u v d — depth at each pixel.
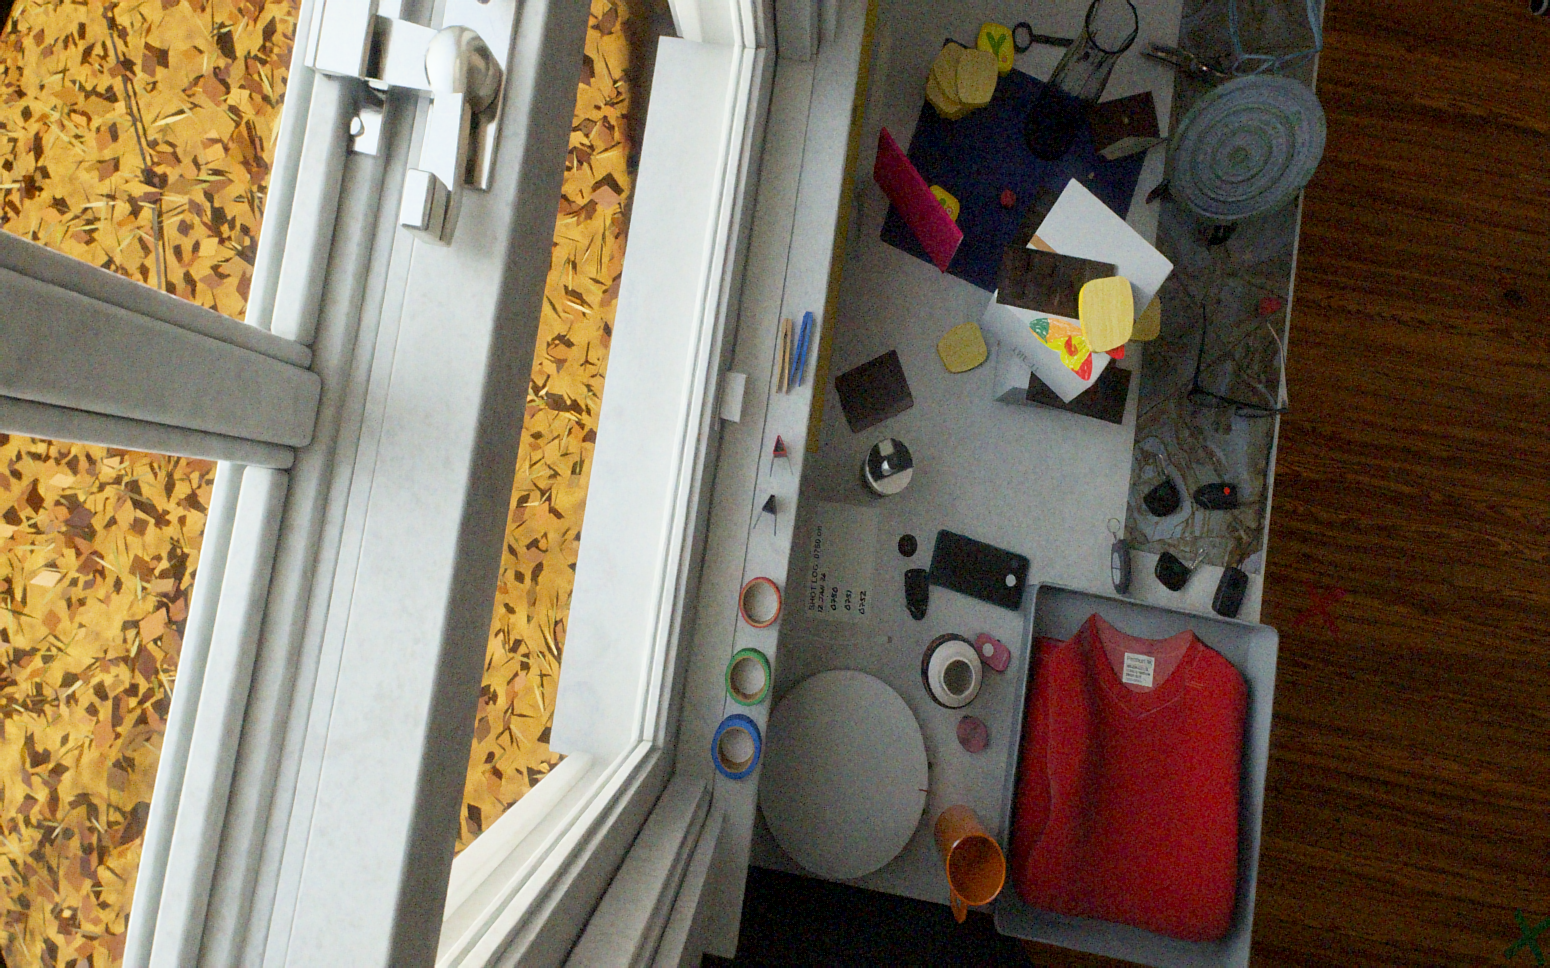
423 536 0.204
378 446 0.206
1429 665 1.662
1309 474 1.689
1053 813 0.837
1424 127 1.737
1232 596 0.903
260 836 0.201
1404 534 1.680
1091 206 0.725
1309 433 1.694
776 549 0.685
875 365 0.932
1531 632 1.665
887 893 0.904
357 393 0.210
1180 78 0.957
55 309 0.134
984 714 0.911
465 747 0.225
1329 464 1.690
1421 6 1.755
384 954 0.197
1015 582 0.913
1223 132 0.827
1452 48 1.748
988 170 0.950
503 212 0.209
